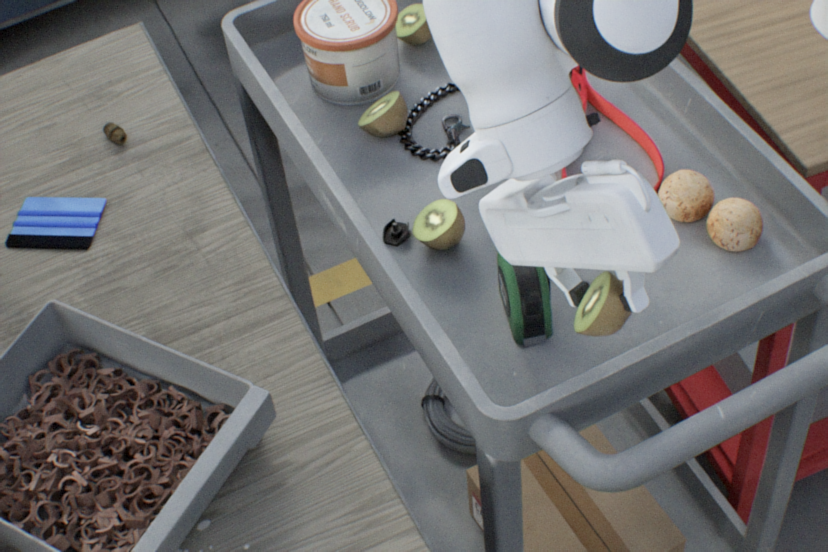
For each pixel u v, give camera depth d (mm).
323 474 1095
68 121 1464
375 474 1089
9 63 2915
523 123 969
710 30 1456
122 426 1121
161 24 2944
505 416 1067
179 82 2783
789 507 1903
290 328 1211
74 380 1173
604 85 1426
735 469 1756
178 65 2826
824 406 1803
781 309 1151
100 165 1403
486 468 1142
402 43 1517
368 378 1991
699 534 1736
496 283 1243
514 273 1156
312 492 1083
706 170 1317
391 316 2014
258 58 1528
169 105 1461
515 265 1160
